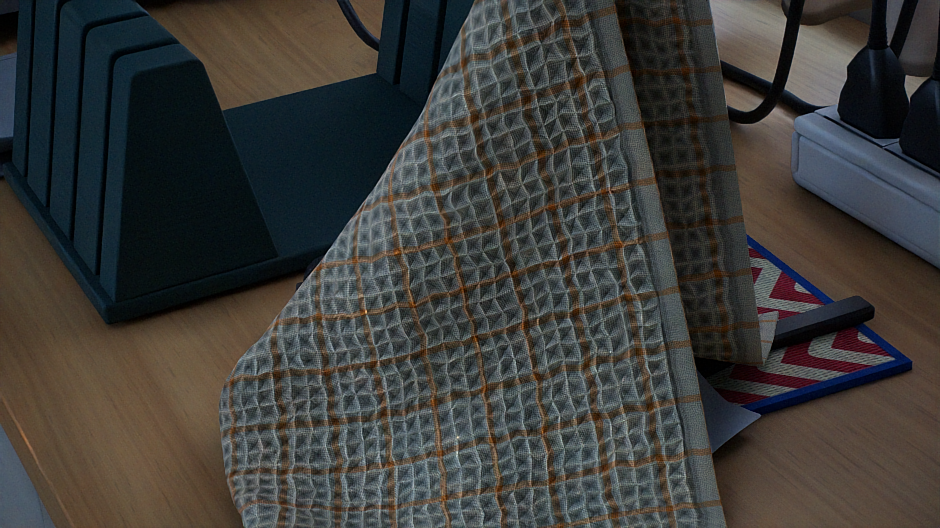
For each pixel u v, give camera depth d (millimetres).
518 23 641
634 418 664
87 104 812
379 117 962
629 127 649
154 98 765
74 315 815
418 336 674
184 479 695
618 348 666
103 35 798
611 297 665
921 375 729
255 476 675
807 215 860
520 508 653
